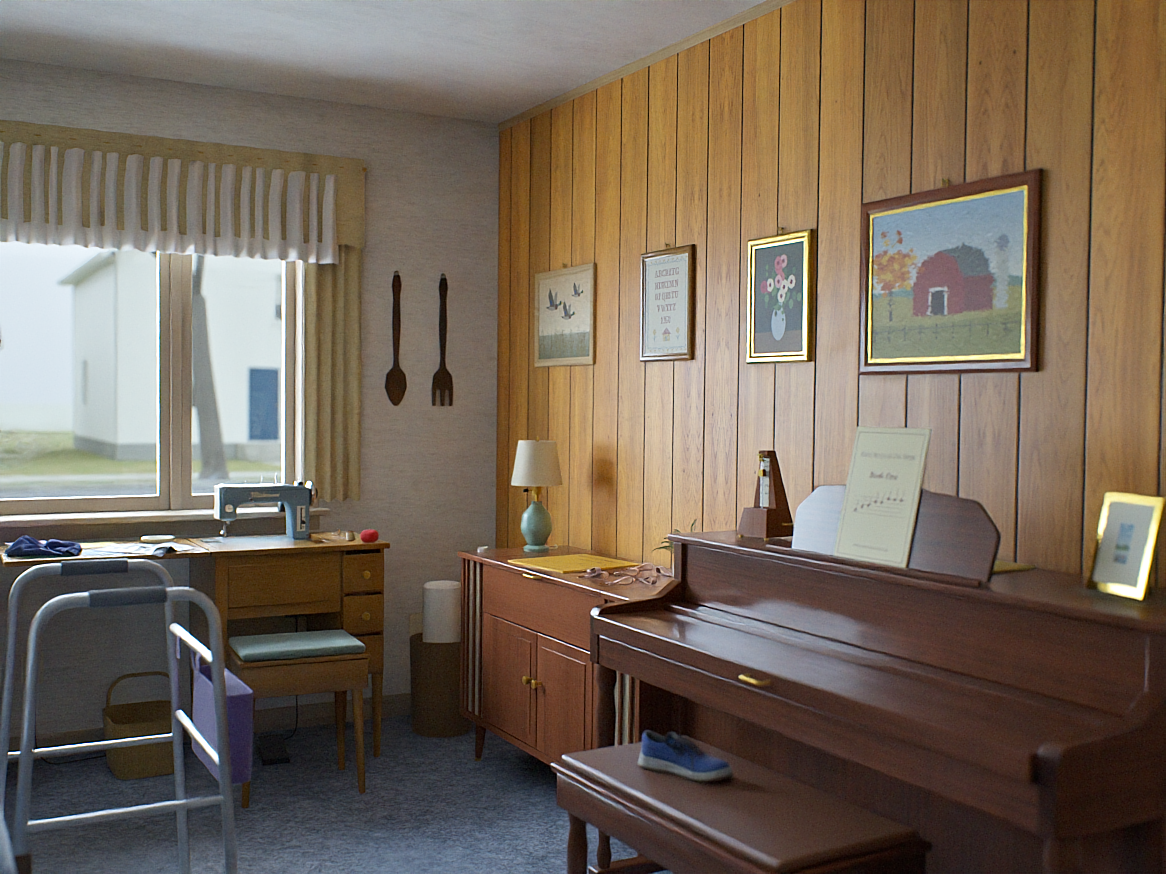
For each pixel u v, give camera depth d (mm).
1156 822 2008
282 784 4025
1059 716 2110
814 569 2775
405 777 4114
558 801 2667
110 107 4333
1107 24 2506
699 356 3797
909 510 2599
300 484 4419
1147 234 2428
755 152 3542
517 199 4914
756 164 3538
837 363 3237
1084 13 2555
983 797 2007
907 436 2650
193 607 4349
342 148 4745
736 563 3035
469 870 3304
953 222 2866
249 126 4570
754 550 2930
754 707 2547
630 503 4163
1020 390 2708
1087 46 2549
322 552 4225
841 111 3218
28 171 4138
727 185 3664
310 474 4681
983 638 2341
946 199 2878
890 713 2170
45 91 4230
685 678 2771
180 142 4371
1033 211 2652
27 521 4164
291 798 3884
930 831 2480
